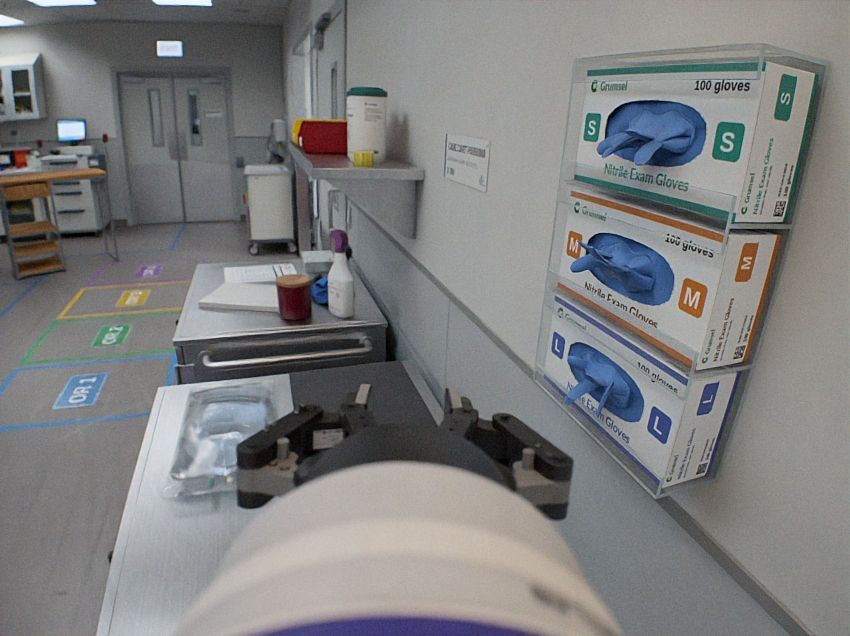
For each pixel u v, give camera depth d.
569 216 0.621
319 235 3.908
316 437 0.238
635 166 0.504
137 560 0.730
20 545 1.845
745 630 0.489
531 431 0.231
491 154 0.980
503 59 0.900
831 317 0.397
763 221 0.411
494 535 0.088
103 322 3.923
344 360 1.671
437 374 1.404
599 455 0.724
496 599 0.070
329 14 2.626
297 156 1.644
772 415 0.458
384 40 1.665
